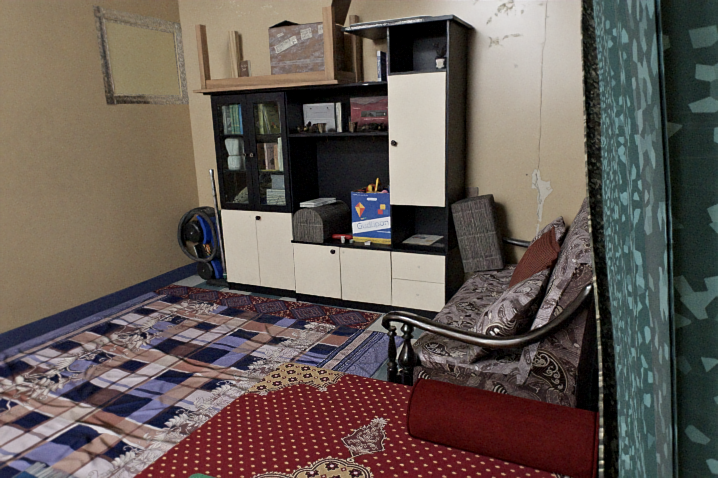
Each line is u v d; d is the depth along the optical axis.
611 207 0.411
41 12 3.431
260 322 3.646
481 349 2.112
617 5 0.191
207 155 4.704
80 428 2.446
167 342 3.369
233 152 4.137
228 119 4.124
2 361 3.180
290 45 3.656
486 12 3.429
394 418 1.705
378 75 3.483
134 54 4.110
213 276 4.654
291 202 3.921
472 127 3.630
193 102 4.641
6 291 3.352
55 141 3.575
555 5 3.248
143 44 4.181
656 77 0.116
